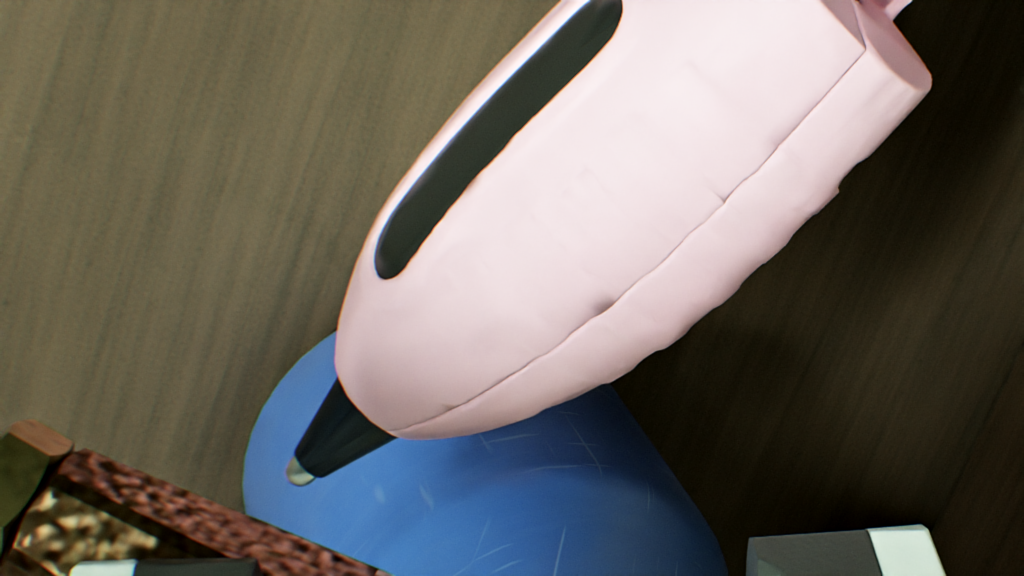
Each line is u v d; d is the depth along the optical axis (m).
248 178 0.359
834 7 0.229
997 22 0.413
